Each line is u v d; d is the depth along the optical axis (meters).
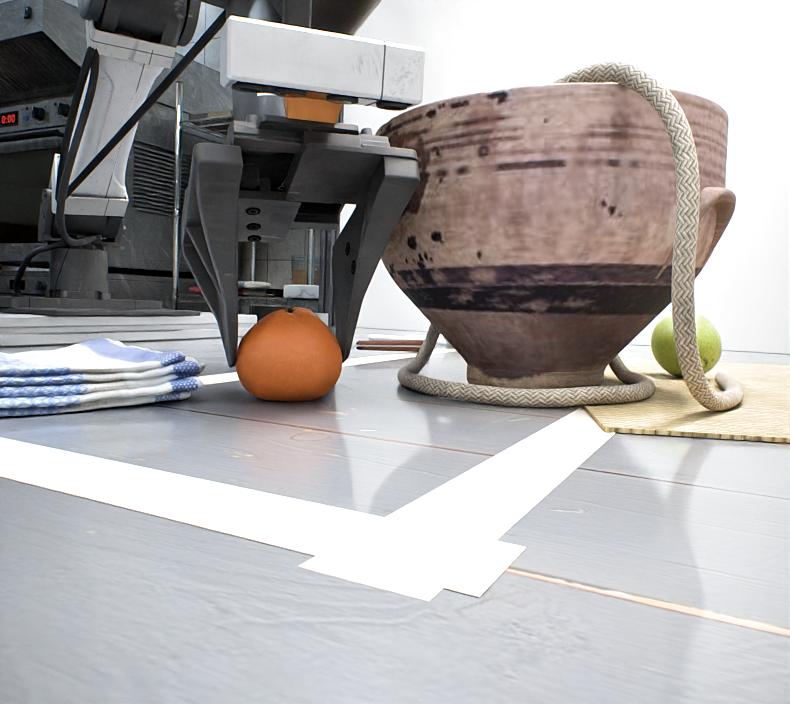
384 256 0.447
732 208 0.393
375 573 0.143
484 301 0.399
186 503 0.184
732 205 0.391
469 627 0.121
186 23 0.606
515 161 0.358
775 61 1.031
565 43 1.174
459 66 1.265
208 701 0.096
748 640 0.120
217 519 0.172
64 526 0.164
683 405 0.401
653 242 0.370
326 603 0.128
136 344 0.723
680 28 1.090
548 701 0.099
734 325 1.068
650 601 0.135
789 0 1.020
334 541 0.160
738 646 0.118
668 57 1.099
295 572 0.142
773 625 0.127
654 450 0.281
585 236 0.360
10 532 0.158
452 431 0.305
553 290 0.381
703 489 0.222
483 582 0.140
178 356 0.348
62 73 2.271
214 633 0.115
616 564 0.154
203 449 0.250
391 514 0.183
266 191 0.361
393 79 0.304
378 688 0.101
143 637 0.113
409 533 0.168
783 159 1.030
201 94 2.658
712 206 0.391
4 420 0.289
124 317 0.746
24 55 2.232
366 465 0.236
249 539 0.160
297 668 0.105
